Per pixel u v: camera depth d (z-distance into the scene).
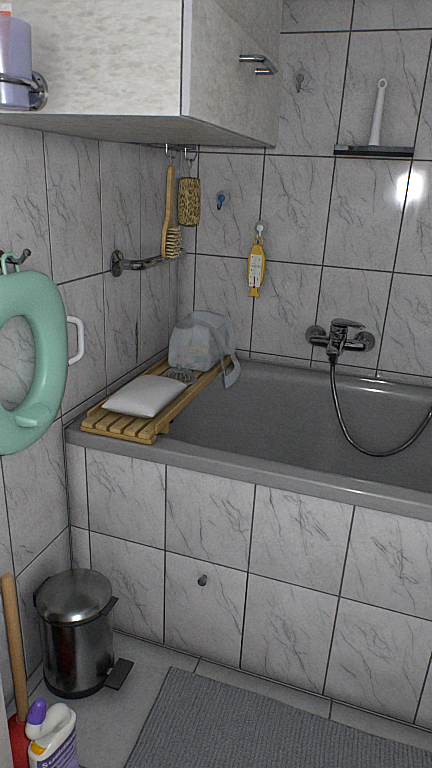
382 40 1.358
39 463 1.162
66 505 1.301
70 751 0.996
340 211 1.527
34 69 0.683
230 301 1.724
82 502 1.288
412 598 1.086
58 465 1.237
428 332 1.562
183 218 1.431
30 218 1.005
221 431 1.767
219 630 1.287
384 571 1.086
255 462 1.121
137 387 1.292
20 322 1.026
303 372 1.681
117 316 1.395
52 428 1.189
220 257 1.685
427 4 1.304
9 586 0.945
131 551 1.291
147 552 1.275
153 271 1.562
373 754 1.123
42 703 0.917
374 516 1.051
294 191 1.549
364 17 1.354
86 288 1.231
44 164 1.022
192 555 1.234
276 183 1.557
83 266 1.204
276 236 1.608
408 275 1.527
